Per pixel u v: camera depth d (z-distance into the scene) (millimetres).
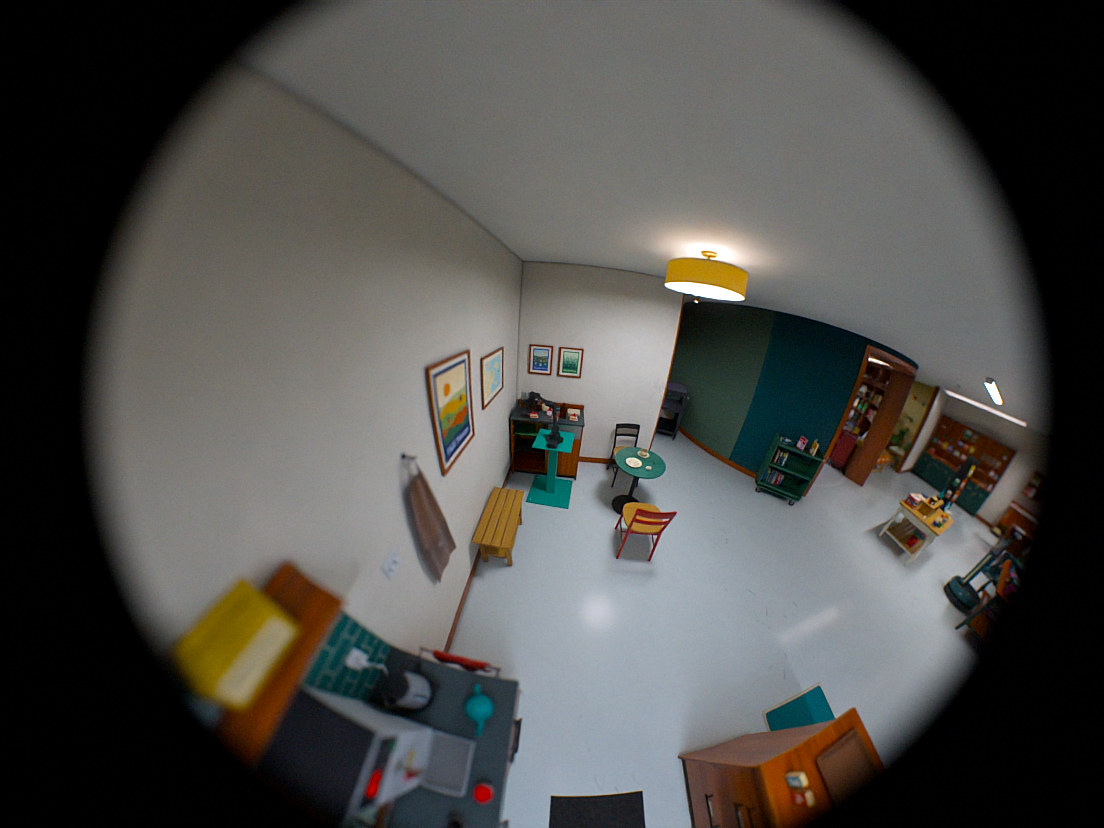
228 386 214
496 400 2370
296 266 326
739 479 3410
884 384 2644
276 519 312
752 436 3403
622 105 325
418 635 843
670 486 3257
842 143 165
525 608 1585
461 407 1521
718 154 418
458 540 1534
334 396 538
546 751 574
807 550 1905
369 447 708
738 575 1818
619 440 3548
